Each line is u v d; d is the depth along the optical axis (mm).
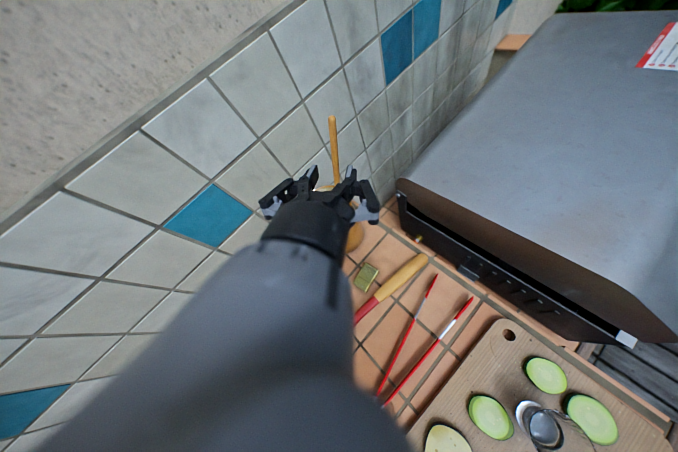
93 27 187
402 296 414
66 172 205
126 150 224
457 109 755
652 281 245
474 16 523
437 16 435
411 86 501
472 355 326
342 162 477
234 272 102
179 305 380
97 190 225
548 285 343
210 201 316
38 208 204
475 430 287
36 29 170
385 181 672
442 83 590
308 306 94
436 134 747
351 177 246
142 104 233
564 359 305
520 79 443
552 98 395
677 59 355
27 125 191
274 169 363
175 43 225
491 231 343
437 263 425
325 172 456
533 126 379
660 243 254
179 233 311
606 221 277
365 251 486
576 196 302
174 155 256
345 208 202
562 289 325
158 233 290
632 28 416
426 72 511
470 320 362
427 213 461
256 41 250
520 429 276
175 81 241
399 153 636
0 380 256
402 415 330
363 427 50
